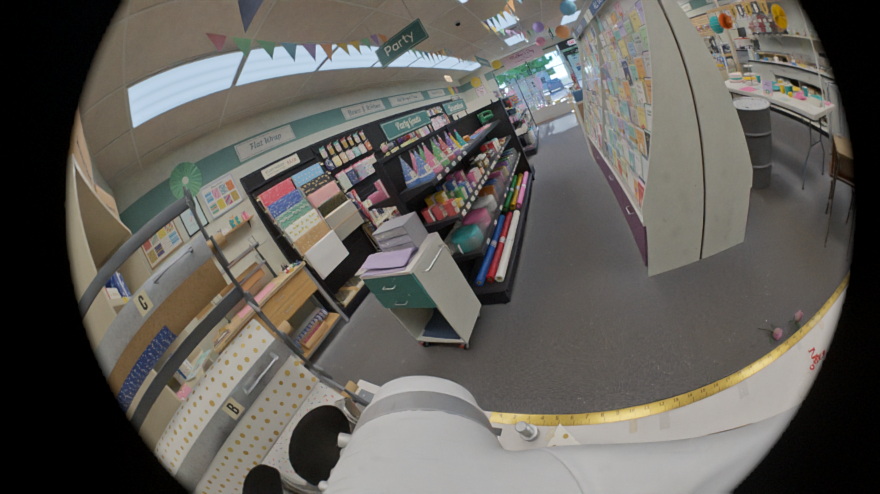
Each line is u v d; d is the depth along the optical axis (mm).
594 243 1875
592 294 1446
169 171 1288
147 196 990
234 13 778
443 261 1527
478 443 62
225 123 1971
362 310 2615
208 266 219
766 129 752
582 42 2453
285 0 1053
